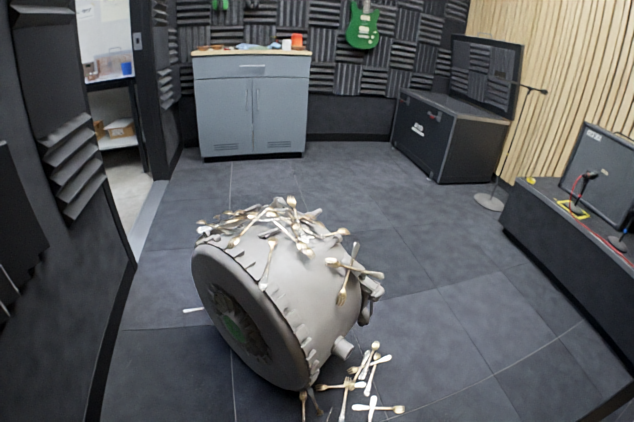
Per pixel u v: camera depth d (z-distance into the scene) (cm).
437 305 123.5
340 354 72.6
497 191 233.1
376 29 223.9
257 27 210.3
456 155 214.7
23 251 46.8
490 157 225.9
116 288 100.7
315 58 235.8
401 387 90.5
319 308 67.9
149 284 118.0
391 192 210.2
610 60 117.9
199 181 201.3
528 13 171.3
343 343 73.9
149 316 104.1
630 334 84.1
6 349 36.8
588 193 132.9
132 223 153.8
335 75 251.2
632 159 101.9
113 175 201.7
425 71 269.7
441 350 103.6
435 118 220.0
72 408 54.3
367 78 260.8
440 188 224.5
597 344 99.6
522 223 156.1
